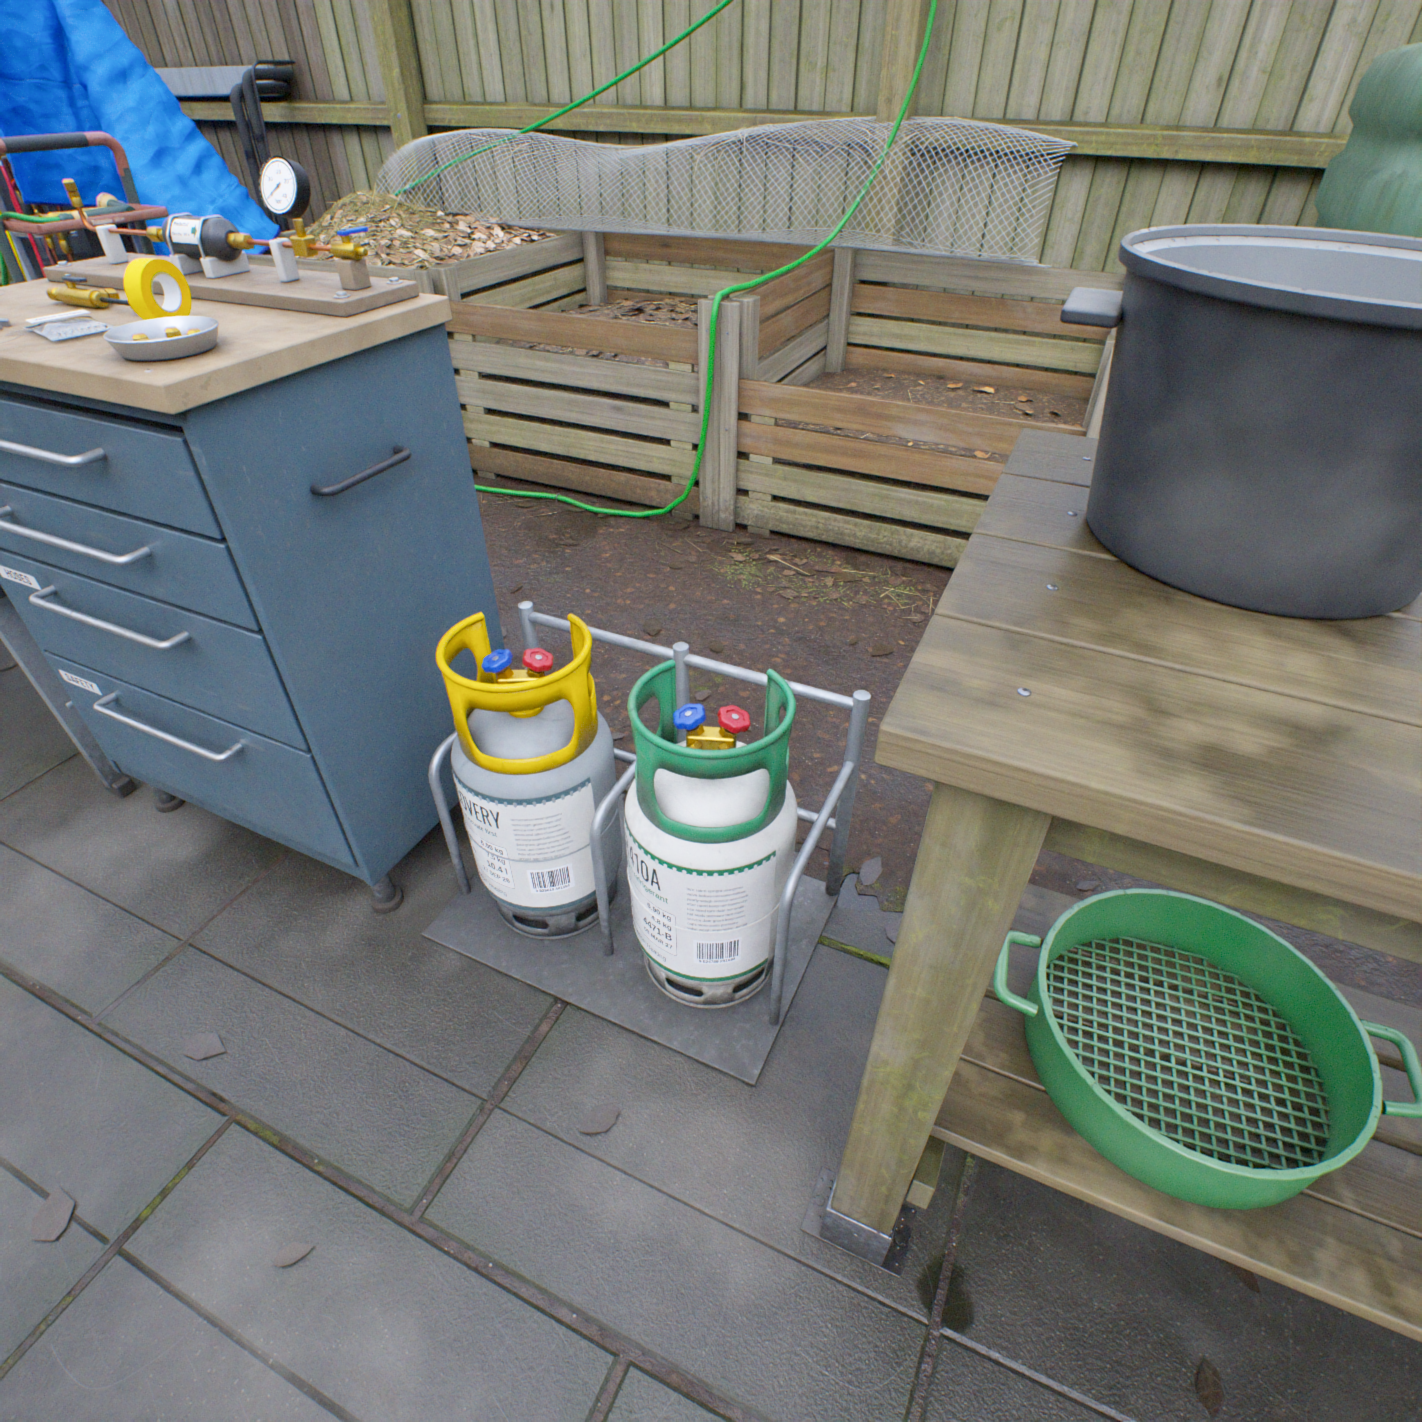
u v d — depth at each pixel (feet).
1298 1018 2.884
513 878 3.841
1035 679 1.602
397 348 3.295
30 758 5.306
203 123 12.207
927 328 9.062
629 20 9.053
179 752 4.125
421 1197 3.258
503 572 7.316
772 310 7.719
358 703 3.640
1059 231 8.511
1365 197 5.122
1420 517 1.586
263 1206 3.214
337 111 11.010
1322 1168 2.279
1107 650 1.691
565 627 4.147
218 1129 3.462
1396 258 1.949
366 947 4.185
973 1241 3.136
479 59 9.986
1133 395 1.805
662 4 8.842
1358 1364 2.812
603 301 10.399
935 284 8.773
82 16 8.314
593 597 6.977
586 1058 3.724
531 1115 3.516
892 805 5.024
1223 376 1.580
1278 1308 2.950
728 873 3.224
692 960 3.584
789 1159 3.379
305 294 3.177
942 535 7.140
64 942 4.185
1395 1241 2.373
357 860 3.970
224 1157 3.359
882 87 8.049
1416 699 1.558
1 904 4.372
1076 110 7.884
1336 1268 2.320
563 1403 2.738
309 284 3.329
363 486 3.332
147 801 5.004
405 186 9.838
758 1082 3.640
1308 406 1.504
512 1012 3.904
